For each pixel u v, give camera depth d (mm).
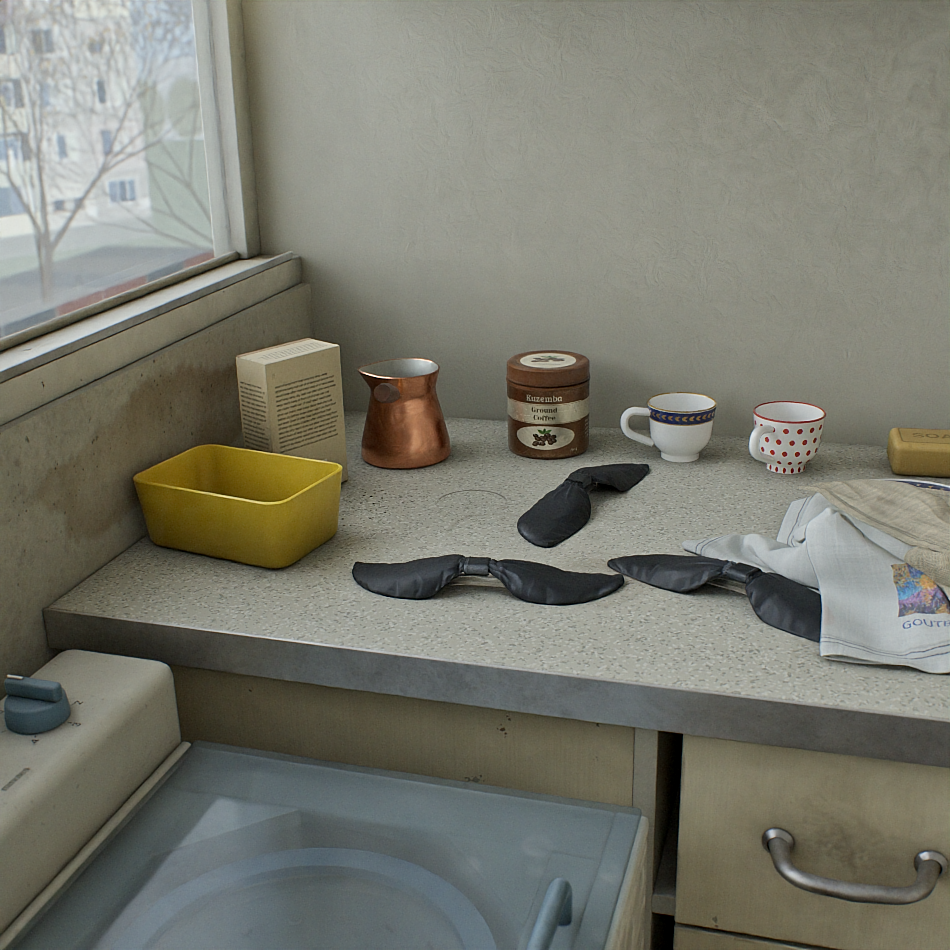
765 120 1111
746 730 751
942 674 762
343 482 1121
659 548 960
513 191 1203
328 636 834
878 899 733
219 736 922
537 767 847
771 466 1117
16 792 685
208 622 859
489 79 1172
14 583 855
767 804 784
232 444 1158
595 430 1245
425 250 1250
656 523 1008
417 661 804
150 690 804
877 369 1158
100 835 741
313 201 1268
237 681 898
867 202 1110
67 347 907
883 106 1078
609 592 883
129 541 996
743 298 1172
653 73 1126
